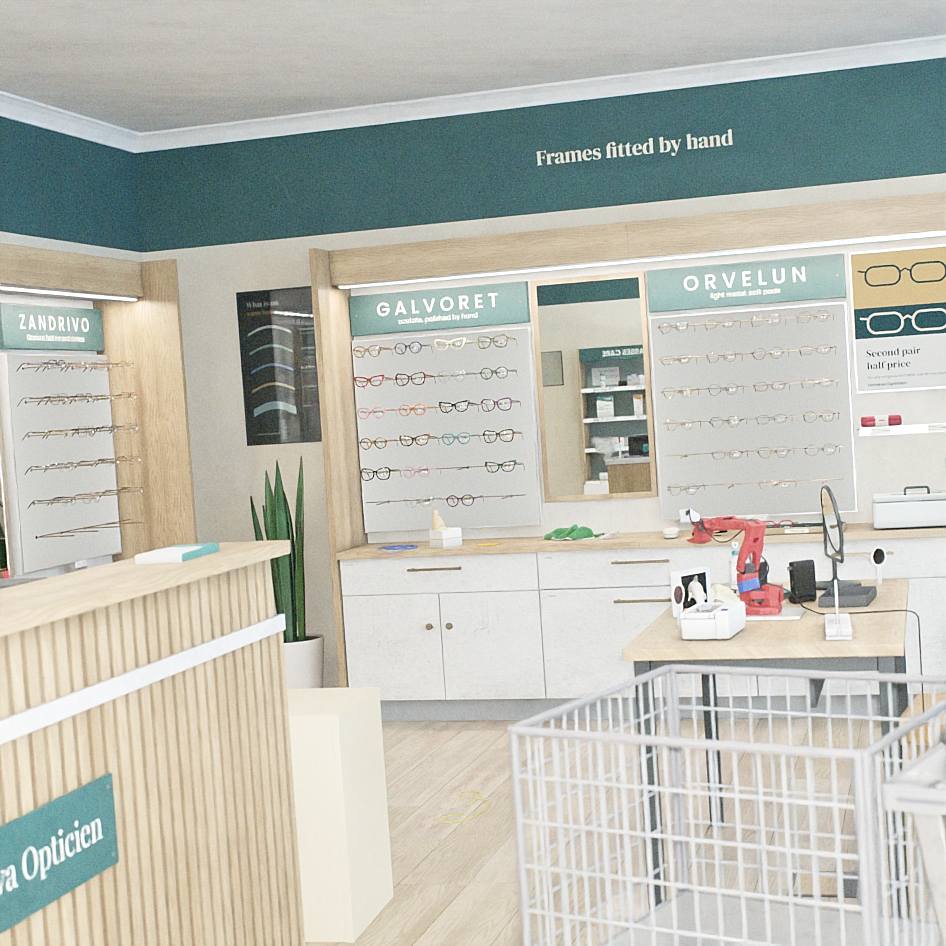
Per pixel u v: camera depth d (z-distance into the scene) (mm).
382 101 6984
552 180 6920
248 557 3320
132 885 2845
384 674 6856
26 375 6343
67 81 6158
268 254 7304
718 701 6521
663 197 6793
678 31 5993
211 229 7373
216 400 7421
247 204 7316
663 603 6503
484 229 7017
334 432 6905
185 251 7416
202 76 6229
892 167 6530
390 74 6426
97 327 6918
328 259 6941
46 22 5242
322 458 7295
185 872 3045
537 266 6695
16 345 6294
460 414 7035
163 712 3008
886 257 6507
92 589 2747
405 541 7197
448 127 7032
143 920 2892
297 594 7023
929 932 2406
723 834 4842
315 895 4096
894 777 1989
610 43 6122
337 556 6848
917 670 6244
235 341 7376
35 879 2535
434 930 4138
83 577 2976
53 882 2585
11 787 2493
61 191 6799
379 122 7103
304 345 7280
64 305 6749
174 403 6900
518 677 6692
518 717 6760
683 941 2438
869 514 6630
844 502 6605
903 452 6577
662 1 5511
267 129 7235
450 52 6094
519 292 6932
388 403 7123
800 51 6508
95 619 2776
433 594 6772
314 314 6814
